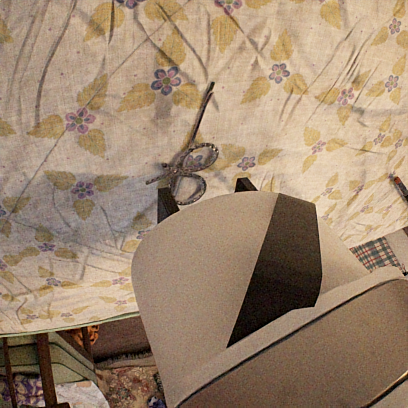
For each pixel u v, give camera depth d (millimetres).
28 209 133
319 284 53
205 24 97
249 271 74
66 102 102
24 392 704
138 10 85
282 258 58
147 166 140
